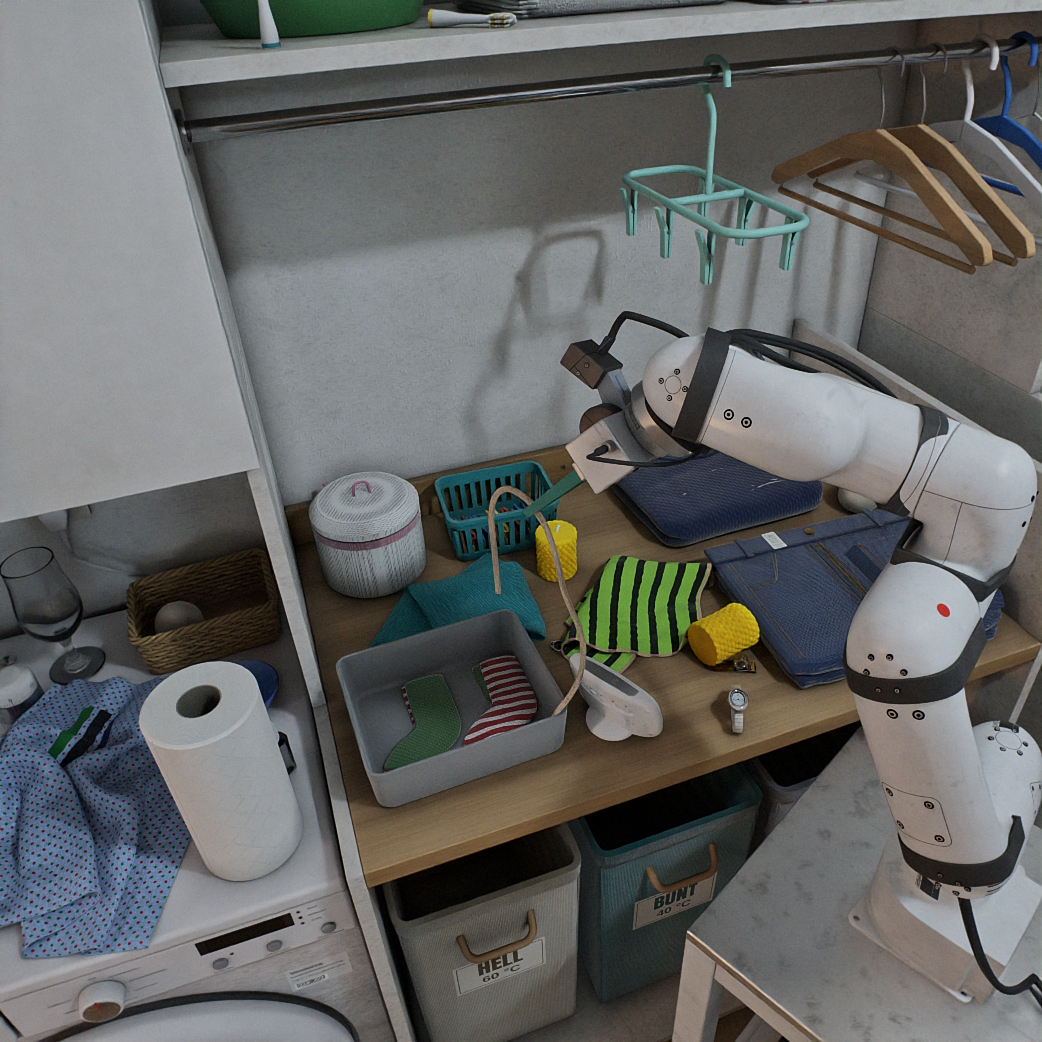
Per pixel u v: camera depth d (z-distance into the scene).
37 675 1.195
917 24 1.257
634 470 0.732
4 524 1.200
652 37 0.771
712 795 1.474
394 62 0.711
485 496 1.395
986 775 0.681
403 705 1.072
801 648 1.071
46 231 0.675
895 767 0.623
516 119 1.138
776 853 0.941
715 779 1.448
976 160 1.216
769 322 1.467
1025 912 0.795
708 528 1.300
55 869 0.922
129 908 0.897
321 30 0.758
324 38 0.745
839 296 1.488
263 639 1.219
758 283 1.415
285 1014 1.007
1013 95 1.133
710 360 0.631
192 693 0.851
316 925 0.954
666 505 1.321
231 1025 0.961
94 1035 0.915
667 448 0.730
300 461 1.307
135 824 0.960
